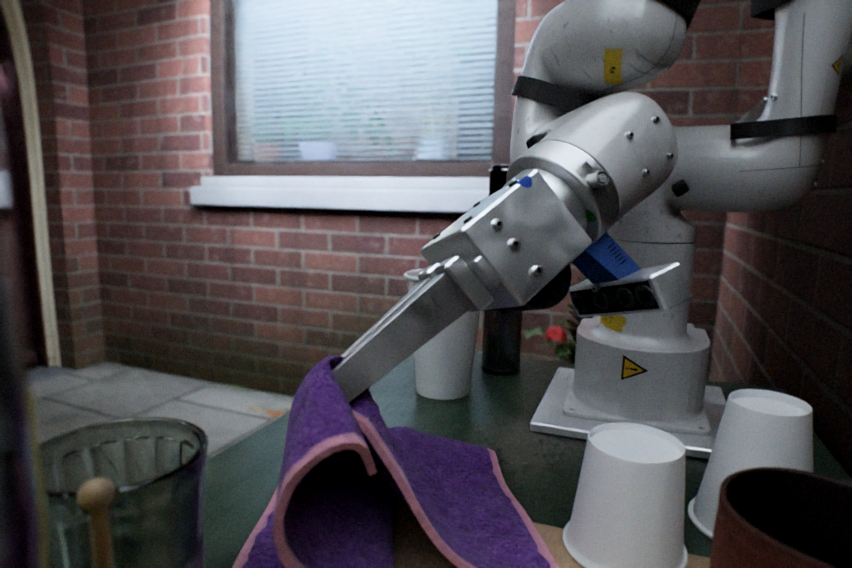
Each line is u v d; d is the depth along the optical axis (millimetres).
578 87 399
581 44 367
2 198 87
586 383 518
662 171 351
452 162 1765
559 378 615
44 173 2203
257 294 2059
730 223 1367
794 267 741
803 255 702
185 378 2254
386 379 631
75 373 2265
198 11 1972
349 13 1910
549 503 379
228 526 343
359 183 1784
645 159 338
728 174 438
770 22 1329
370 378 289
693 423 482
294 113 2047
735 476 259
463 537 320
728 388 618
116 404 1948
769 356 841
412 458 395
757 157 423
